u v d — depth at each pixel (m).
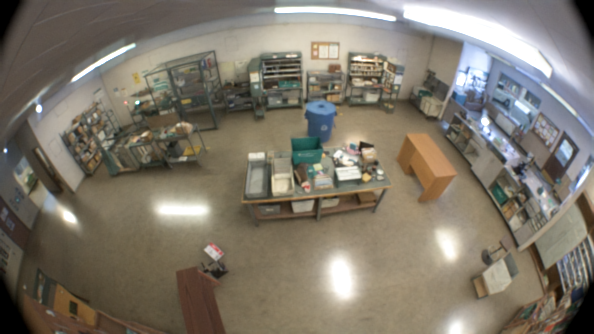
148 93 5.285
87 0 0.116
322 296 2.154
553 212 1.133
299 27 4.688
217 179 3.802
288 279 2.356
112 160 3.628
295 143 3.035
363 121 5.389
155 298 1.891
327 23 4.627
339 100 6.139
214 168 4.049
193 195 3.476
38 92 0.443
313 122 4.290
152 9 0.517
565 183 1.809
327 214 3.164
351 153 3.120
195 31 4.303
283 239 2.838
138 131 5.554
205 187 3.637
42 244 1.534
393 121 5.422
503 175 2.863
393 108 5.670
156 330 1.446
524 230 1.795
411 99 6.599
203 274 1.833
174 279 2.200
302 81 5.685
